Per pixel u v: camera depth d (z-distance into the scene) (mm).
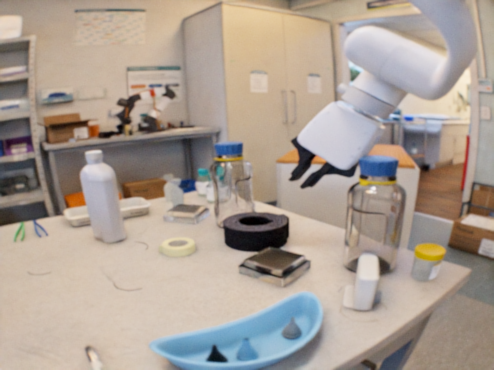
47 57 2106
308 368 295
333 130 491
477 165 2177
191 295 453
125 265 545
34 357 288
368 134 467
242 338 341
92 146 2075
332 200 1604
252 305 425
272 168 2806
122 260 564
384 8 2308
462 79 5793
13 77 1705
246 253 588
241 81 2421
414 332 486
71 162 2477
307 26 2599
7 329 333
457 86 5686
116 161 2683
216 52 2346
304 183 547
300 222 733
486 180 2141
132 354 319
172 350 310
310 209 1654
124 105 2154
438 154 4480
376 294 392
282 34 2489
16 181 2077
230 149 657
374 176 444
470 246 1887
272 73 2547
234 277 503
